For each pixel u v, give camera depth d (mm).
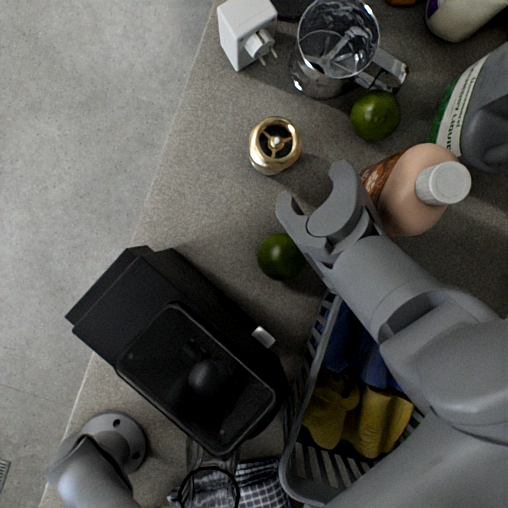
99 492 417
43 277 1516
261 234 630
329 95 602
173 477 649
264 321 638
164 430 644
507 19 613
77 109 1483
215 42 611
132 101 1487
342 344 587
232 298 634
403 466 191
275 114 620
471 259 642
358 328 618
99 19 1467
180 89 1490
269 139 521
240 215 627
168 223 625
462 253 641
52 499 645
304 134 623
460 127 525
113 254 1518
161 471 647
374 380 574
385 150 628
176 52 1482
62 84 1477
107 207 1507
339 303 498
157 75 1485
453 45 621
